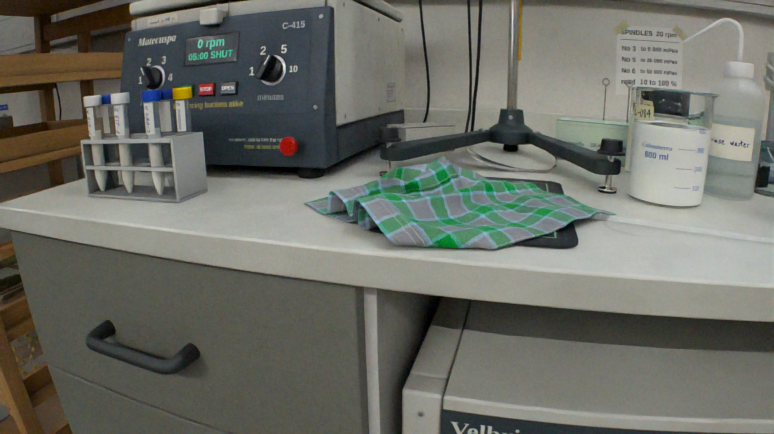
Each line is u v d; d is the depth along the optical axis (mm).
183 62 583
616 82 920
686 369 424
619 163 513
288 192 512
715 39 836
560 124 720
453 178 450
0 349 652
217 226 392
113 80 1263
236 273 390
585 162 540
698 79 870
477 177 493
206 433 468
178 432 484
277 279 380
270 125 560
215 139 584
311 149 556
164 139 450
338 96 578
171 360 403
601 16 892
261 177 592
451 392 414
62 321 495
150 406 489
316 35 537
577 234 373
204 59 574
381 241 358
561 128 721
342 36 573
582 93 948
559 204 442
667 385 403
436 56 1008
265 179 580
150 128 459
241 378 425
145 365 400
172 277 414
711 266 300
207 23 557
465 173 497
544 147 687
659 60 882
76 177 1369
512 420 396
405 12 998
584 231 381
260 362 412
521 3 730
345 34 583
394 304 439
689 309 285
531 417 391
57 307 490
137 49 601
